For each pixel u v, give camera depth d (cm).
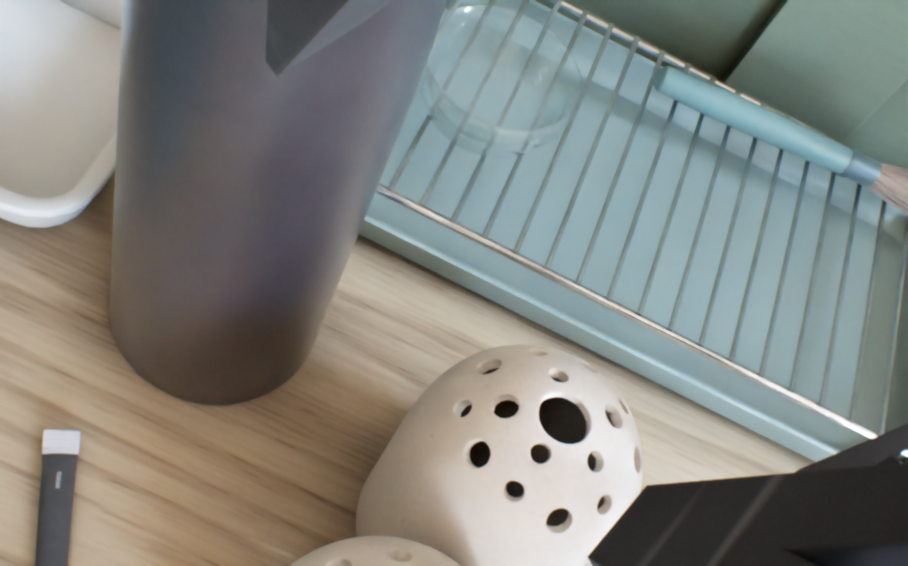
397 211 45.9
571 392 31.2
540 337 45.2
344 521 38.5
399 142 47.9
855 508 8.7
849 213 54.6
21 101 43.0
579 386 31.5
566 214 44.2
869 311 46.6
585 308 46.3
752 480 9.6
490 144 44.9
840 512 8.8
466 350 43.8
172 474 37.5
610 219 49.4
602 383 32.4
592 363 45.3
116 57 45.6
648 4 56.8
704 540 9.2
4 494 35.4
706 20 56.4
